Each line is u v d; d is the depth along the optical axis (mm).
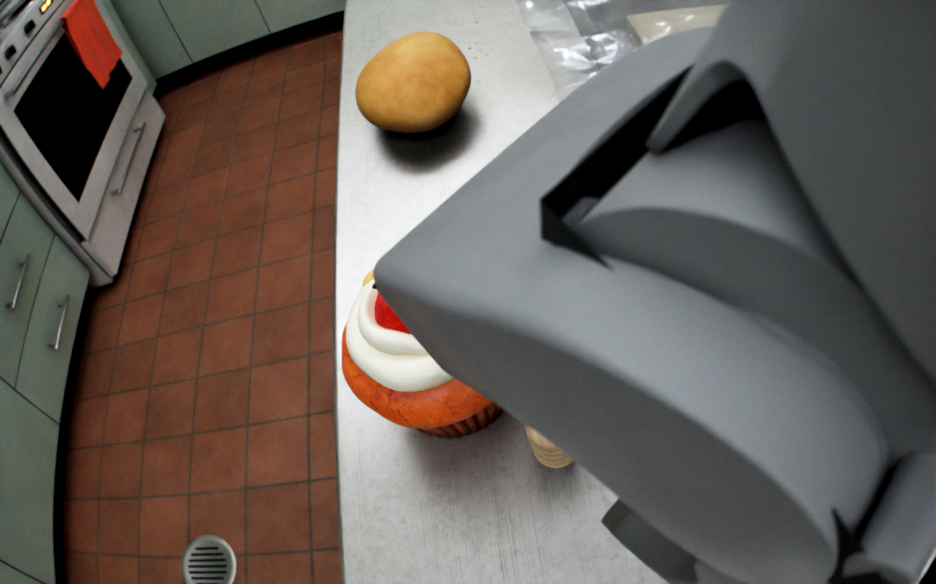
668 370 55
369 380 242
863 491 50
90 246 1564
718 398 53
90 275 1657
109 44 1618
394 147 392
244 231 1711
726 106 66
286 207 1725
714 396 53
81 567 1212
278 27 2139
